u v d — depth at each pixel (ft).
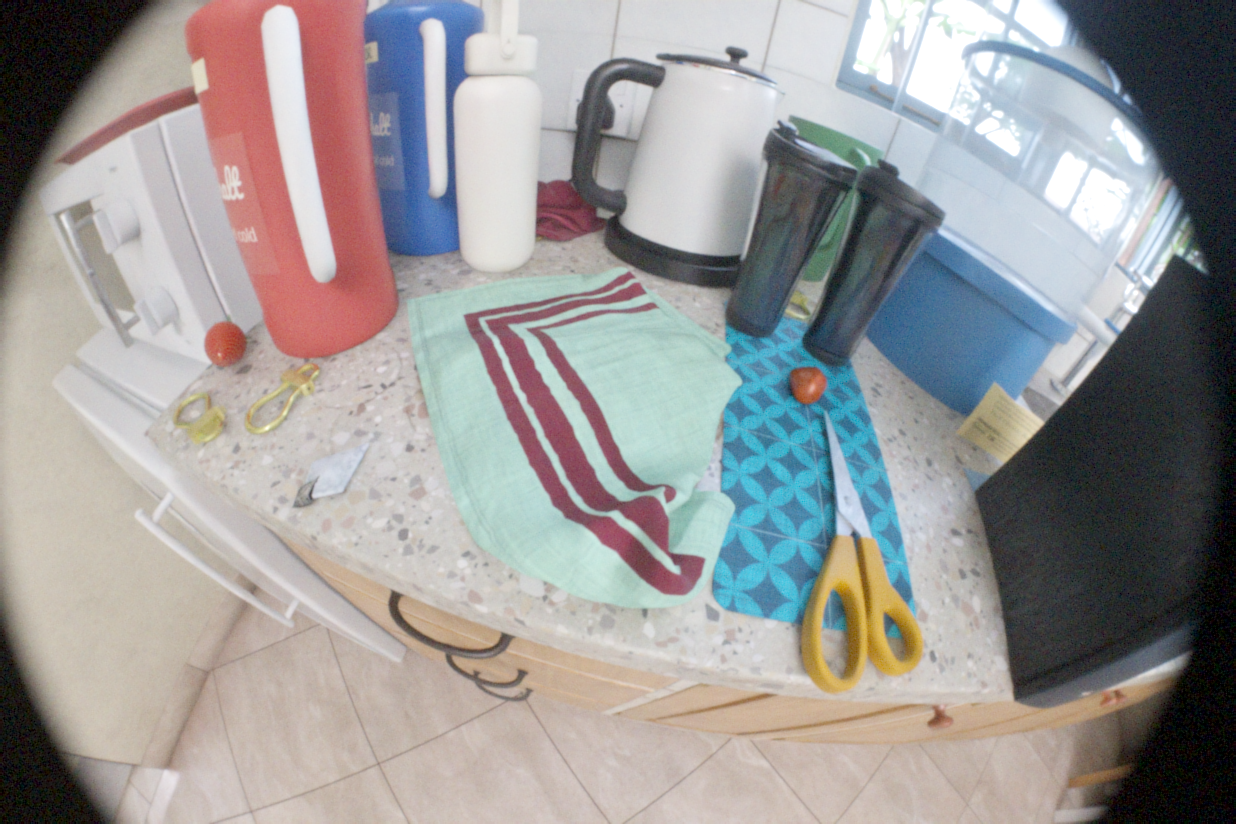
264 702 2.300
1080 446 0.493
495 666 1.805
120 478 1.517
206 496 0.940
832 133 1.041
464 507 0.643
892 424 0.960
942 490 0.820
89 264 0.586
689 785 2.455
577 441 0.733
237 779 1.793
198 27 0.257
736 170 1.048
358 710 2.492
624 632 0.553
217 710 2.103
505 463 0.688
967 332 0.931
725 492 0.736
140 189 0.510
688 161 1.043
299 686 2.484
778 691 0.583
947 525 0.747
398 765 2.282
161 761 1.530
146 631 1.690
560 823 2.188
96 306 0.969
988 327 0.876
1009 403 0.828
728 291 1.308
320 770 2.088
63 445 1.077
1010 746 2.383
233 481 0.603
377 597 1.323
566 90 1.467
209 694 2.162
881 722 1.368
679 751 2.642
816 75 1.160
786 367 1.039
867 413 0.963
